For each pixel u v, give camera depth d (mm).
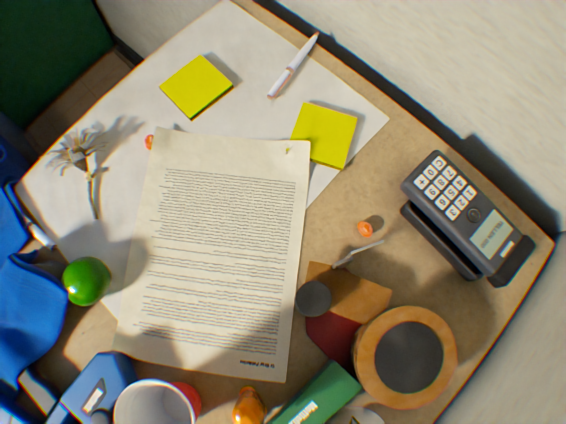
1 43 1140
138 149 519
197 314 461
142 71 551
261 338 455
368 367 396
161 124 530
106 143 496
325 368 417
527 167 489
